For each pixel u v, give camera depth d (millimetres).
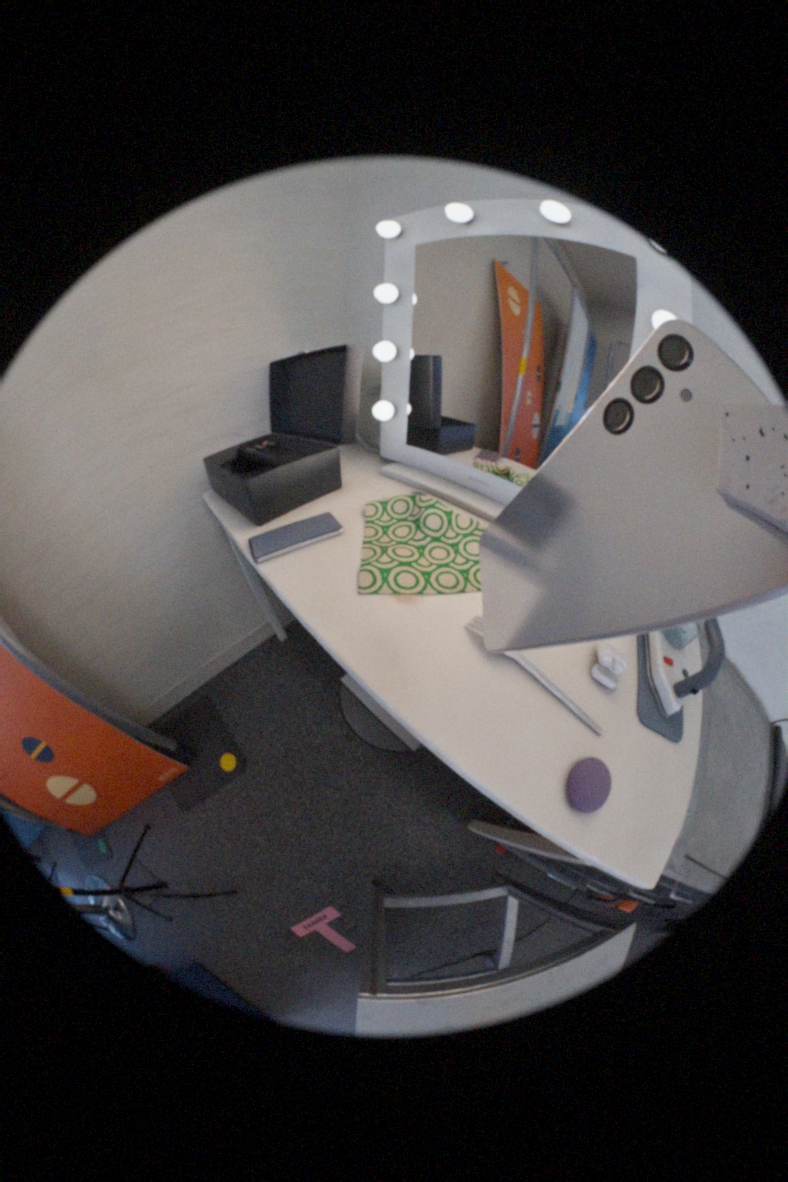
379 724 898
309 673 1035
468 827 627
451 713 237
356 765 796
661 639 247
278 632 1078
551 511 88
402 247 200
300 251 245
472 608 328
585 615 70
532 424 349
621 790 155
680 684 183
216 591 816
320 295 407
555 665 270
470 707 240
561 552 83
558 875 374
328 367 429
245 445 585
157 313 178
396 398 509
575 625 74
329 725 893
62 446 200
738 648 214
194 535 649
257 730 852
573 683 252
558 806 162
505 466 437
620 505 54
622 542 54
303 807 677
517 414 356
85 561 389
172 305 188
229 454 568
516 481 439
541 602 95
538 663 272
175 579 665
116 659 575
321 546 407
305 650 1108
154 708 775
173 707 855
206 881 390
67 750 276
